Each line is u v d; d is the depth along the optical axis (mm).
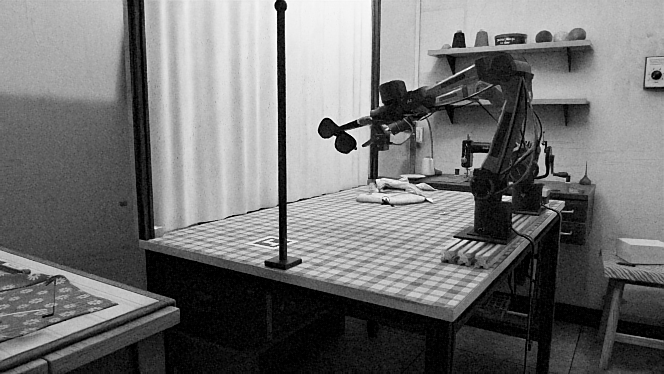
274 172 1750
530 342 2294
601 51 2379
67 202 1741
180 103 1383
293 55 1807
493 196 1176
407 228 1432
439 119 2860
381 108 1377
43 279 801
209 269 1183
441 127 2859
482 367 2131
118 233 1927
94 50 1781
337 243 1260
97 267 1861
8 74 1542
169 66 1354
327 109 2035
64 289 774
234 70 1562
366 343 2358
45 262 928
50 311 687
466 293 905
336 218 1569
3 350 573
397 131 1831
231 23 1539
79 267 1799
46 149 1664
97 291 771
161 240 1281
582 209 2087
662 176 2305
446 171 2874
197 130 1466
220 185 1533
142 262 2034
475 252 1093
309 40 1881
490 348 2307
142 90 1239
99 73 1805
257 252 1174
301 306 2112
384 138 1372
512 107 1111
